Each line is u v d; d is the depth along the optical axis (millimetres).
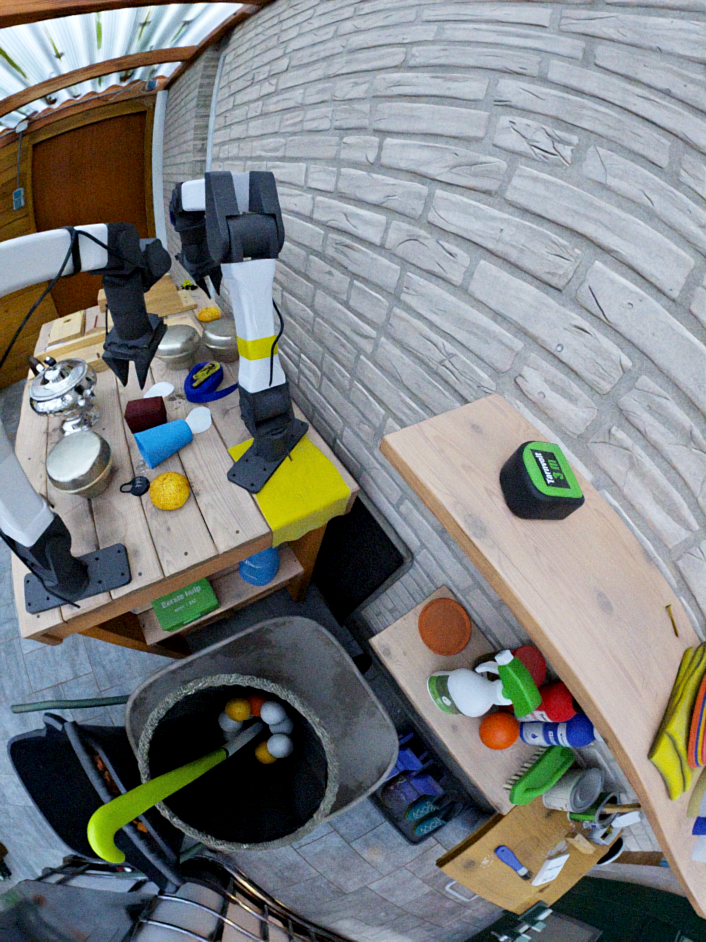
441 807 799
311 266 579
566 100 97
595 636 180
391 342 487
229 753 529
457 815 804
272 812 383
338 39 188
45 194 1047
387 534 674
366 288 480
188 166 986
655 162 77
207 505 510
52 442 521
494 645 519
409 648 503
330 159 398
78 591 356
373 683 1202
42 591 343
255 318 397
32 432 524
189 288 1011
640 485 239
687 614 197
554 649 176
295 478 572
